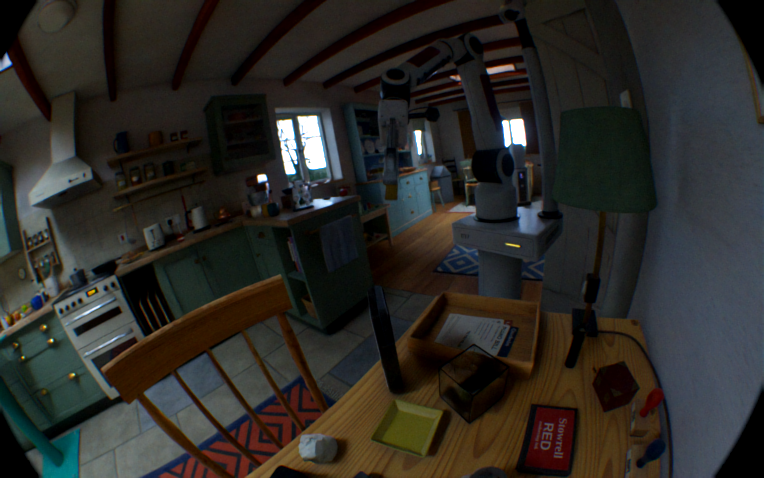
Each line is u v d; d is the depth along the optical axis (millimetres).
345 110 3358
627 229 496
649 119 276
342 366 1388
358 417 339
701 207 143
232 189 2246
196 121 1849
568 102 836
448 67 3059
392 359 337
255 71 2103
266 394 1191
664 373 179
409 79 502
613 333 330
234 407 1078
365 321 1824
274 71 2259
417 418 315
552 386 297
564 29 660
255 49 1648
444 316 559
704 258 134
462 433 275
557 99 885
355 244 1744
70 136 763
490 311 533
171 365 327
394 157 428
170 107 1605
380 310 319
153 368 292
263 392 1207
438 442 270
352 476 234
